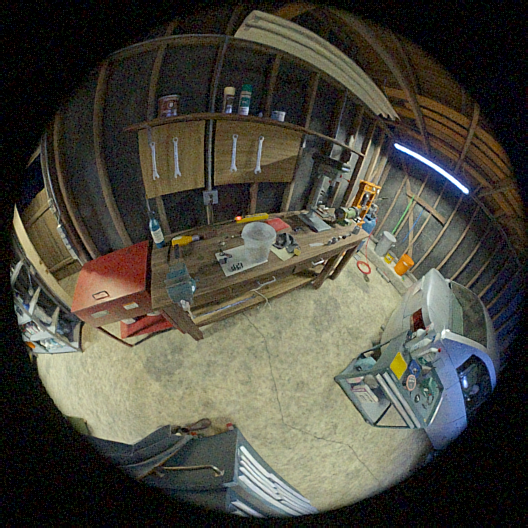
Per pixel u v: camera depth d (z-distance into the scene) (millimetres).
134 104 297
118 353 848
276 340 1448
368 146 1392
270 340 1440
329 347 1436
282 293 1672
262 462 353
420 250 2020
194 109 575
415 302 1056
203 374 1055
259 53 344
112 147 408
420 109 389
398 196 2174
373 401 704
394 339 854
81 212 472
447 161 854
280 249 1097
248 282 943
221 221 1378
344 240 1367
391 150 1737
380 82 581
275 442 632
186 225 1201
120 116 292
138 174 677
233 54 307
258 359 1274
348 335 1556
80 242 555
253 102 706
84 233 545
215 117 562
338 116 945
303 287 2011
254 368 1201
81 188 381
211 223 1238
